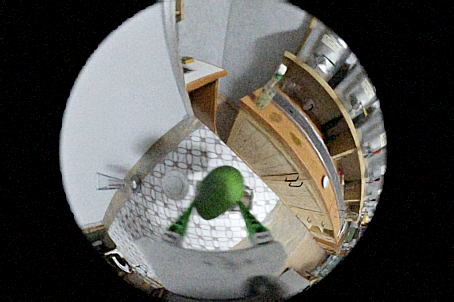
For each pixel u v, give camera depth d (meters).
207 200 0.105
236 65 0.749
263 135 0.507
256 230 0.073
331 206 0.279
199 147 0.307
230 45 0.543
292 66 0.376
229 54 0.660
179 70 0.148
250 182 0.289
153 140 0.280
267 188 0.288
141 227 0.181
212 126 0.963
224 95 1.322
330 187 0.333
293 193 0.626
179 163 0.284
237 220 0.246
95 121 0.054
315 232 0.599
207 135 0.322
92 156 0.068
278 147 0.461
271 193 0.283
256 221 0.083
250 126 0.542
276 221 0.250
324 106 0.383
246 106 0.426
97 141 0.076
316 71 0.176
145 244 0.148
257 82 0.773
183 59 0.332
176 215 0.230
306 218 0.647
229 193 0.106
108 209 0.148
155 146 0.290
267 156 0.617
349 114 0.134
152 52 0.070
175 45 0.081
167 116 0.259
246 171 0.299
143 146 0.252
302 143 0.390
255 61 0.577
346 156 0.339
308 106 0.433
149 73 0.108
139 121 0.179
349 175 0.320
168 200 0.242
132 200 0.212
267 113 0.412
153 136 0.267
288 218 0.254
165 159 0.281
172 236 0.051
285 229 0.237
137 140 0.212
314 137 0.404
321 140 0.408
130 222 0.173
